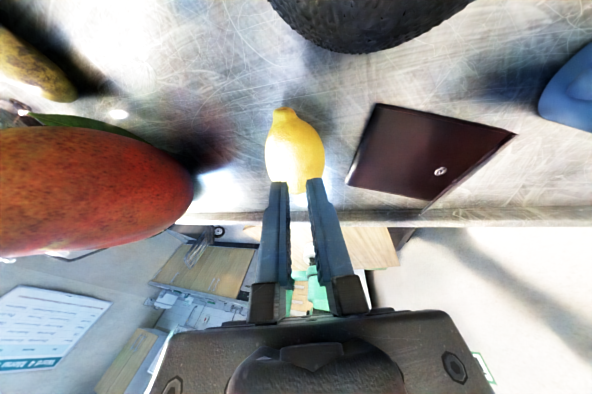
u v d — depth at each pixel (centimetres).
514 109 8.5
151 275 218.7
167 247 244.5
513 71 7.4
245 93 10.5
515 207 13.6
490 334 38.0
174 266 230.9
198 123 12.8
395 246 75.0
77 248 8.2
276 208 6.6
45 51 10.2
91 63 10.4
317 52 8.3
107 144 9.0
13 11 8.6
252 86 10.1
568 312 24.1
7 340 111.1
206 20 8.0
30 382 119.2
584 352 22.3
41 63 9.6
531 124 8.9
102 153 8.5
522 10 6.0
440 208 15.5
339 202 17.4
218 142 14.0
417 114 8.8
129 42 9.2
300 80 9.5
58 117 10.2
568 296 24.1
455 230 49.2
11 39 8.6
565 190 11.6
